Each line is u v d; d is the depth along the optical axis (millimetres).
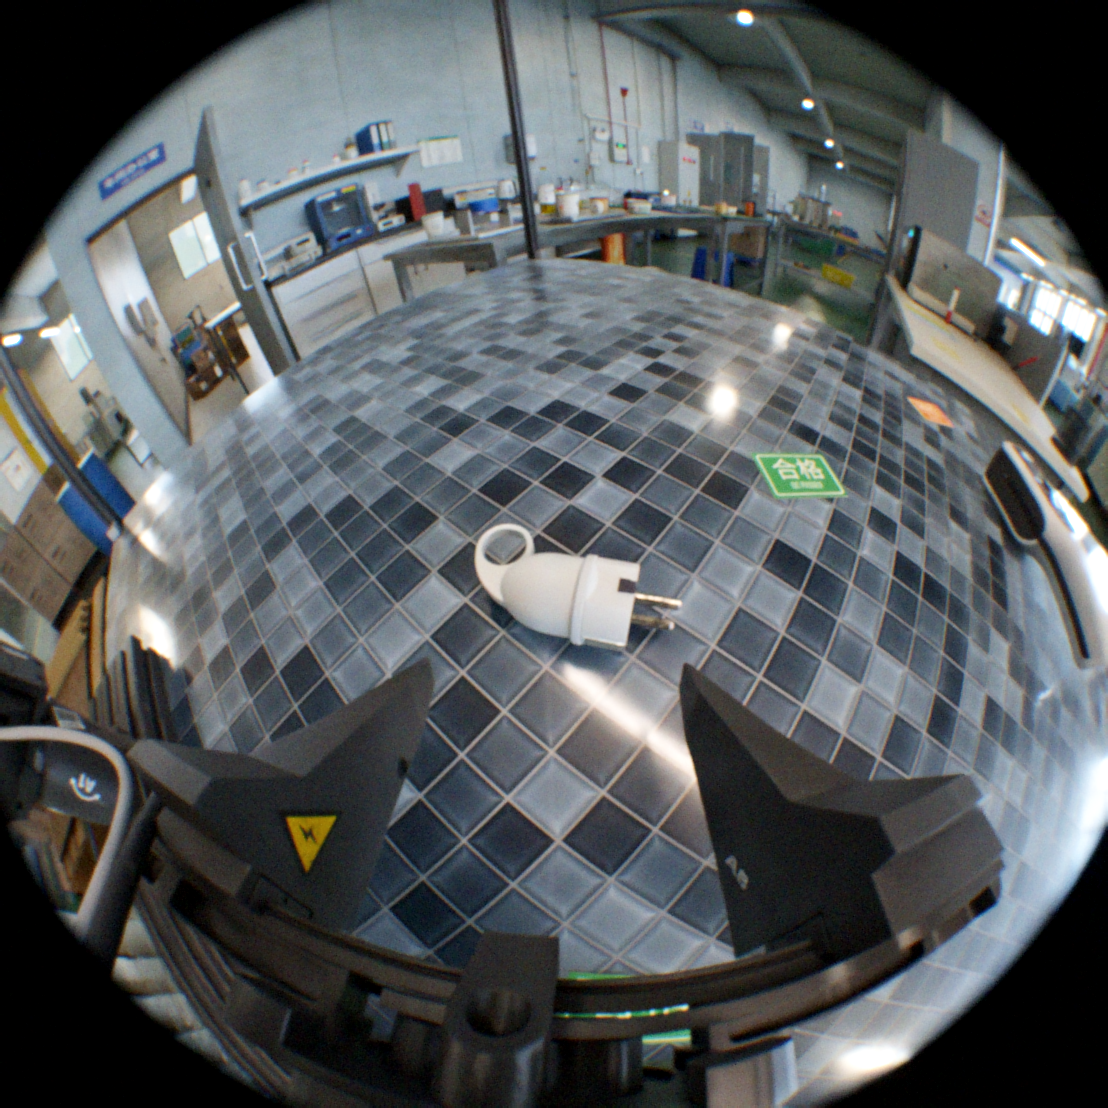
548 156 2464
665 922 91
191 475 298
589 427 244
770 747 62
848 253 7931
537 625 145
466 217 818
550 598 139
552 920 96
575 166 2752
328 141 1150
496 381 292
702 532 188
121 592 209
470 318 399
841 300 2947
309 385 357
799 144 5512
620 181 3298
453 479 226
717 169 3549
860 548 173
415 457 243
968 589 145
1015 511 147
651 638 159
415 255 953
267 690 154
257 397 379
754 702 137
